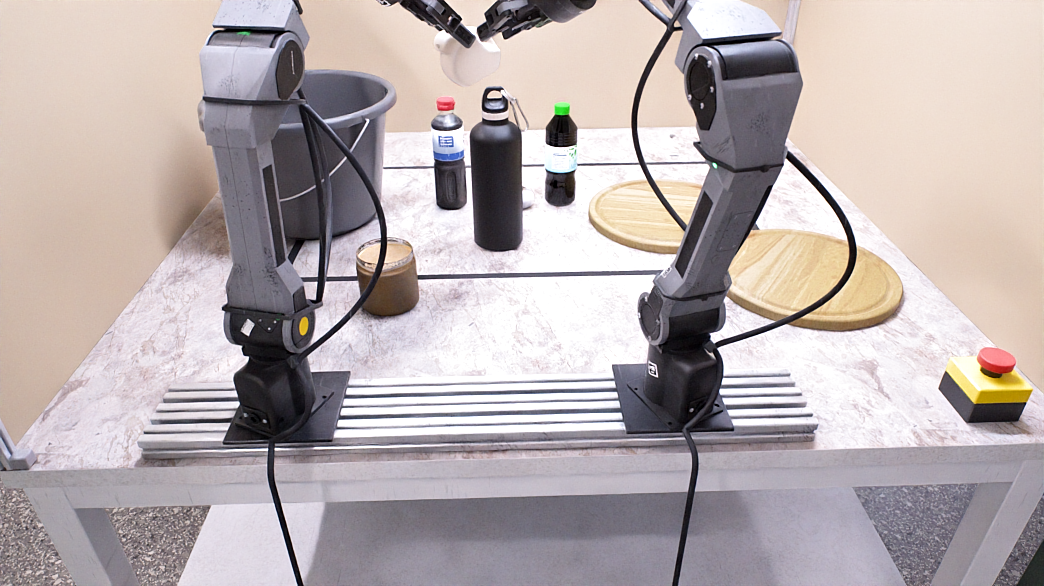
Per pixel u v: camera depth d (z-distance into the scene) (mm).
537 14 929
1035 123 931
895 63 1260
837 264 1185
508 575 1270
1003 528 952
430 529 1358
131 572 1019
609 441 850
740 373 925
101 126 1073
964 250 1083
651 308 796
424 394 904
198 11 1431
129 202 1150
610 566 1283
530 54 1717
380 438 838
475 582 1259
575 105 1787
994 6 1003
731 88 596
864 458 860
